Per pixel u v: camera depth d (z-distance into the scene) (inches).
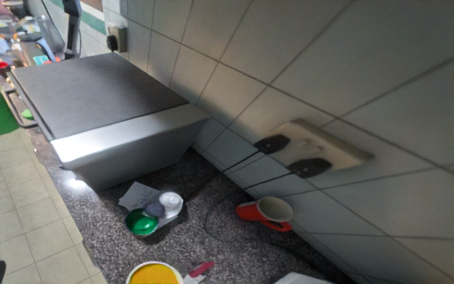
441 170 8.48
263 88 12.90
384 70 8.15
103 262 16.79
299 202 16.05
